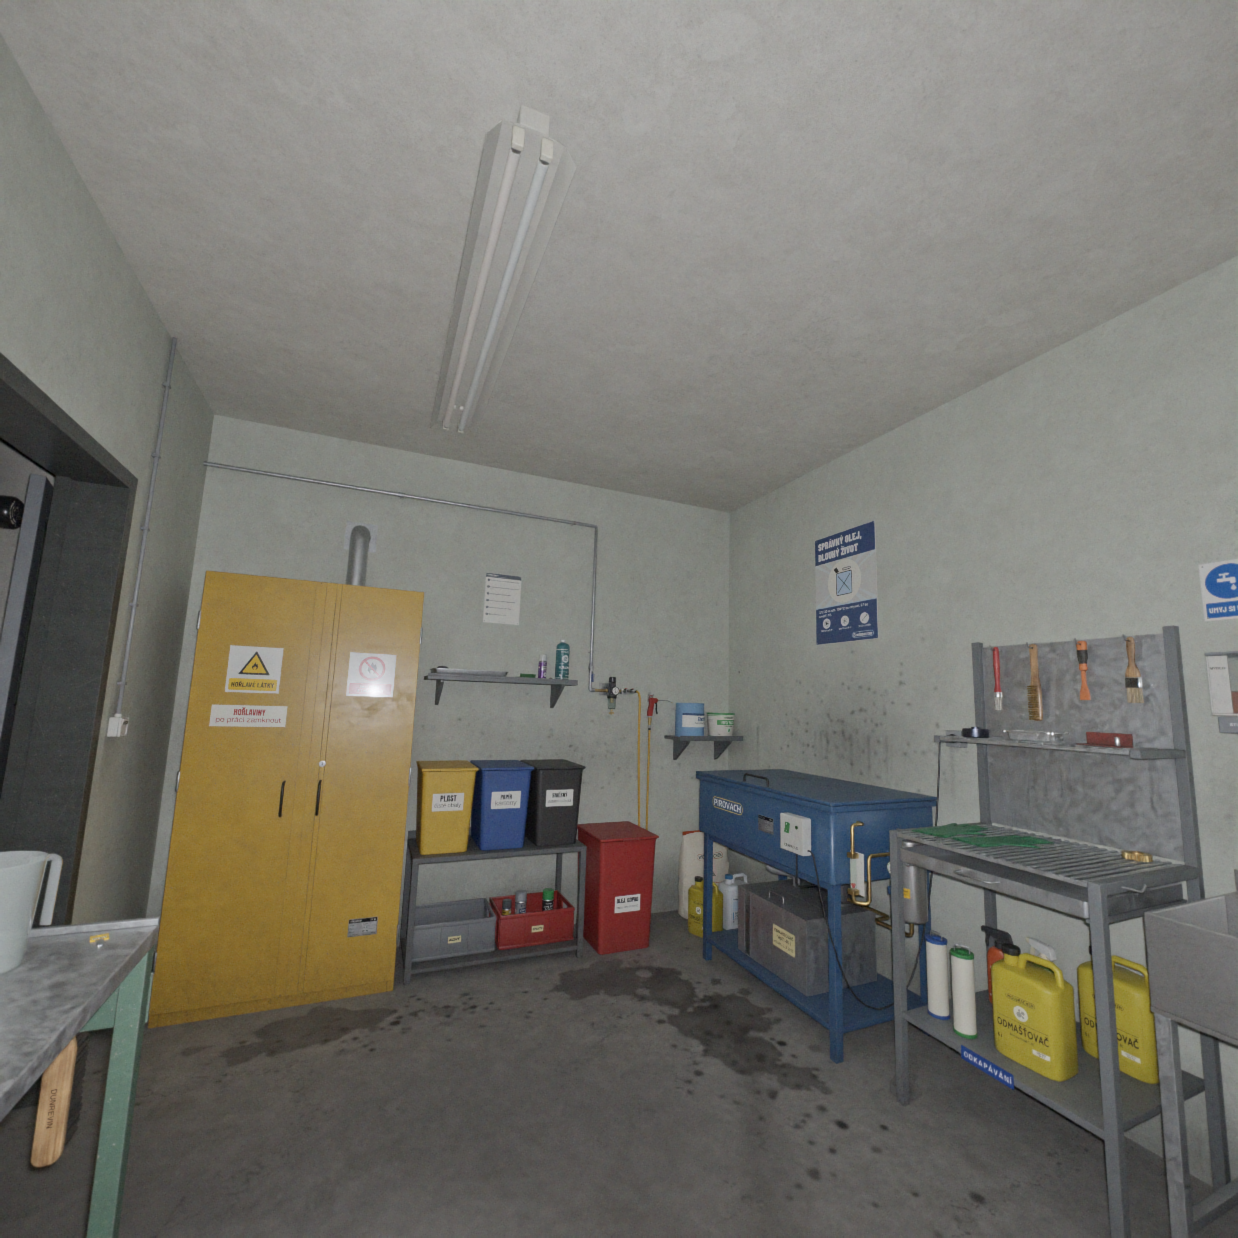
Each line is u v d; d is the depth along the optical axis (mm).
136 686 2284
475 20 1191
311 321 2183
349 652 2624
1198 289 1807
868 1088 1998
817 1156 1686
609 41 1222
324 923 2465
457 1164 1614
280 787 2456
